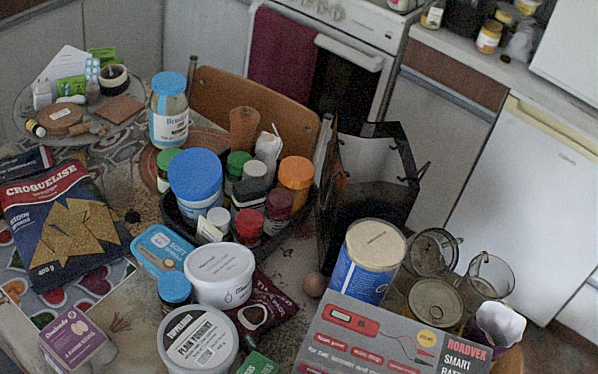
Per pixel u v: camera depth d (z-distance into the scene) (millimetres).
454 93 1611
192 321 736
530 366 1768
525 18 1633
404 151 906
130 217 954
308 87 1875
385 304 931
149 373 754
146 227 960
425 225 1973
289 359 820
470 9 1499
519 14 1566
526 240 1726
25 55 1687
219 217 890
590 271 1621
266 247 903
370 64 1651
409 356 652
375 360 640
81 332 702
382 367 634
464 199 1800
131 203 994
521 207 1674
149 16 2152
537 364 1778
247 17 1950
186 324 731
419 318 777
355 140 947
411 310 787
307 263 969
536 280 1781
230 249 845
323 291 892
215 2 2002
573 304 1733
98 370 708
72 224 898
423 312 791
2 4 1478
